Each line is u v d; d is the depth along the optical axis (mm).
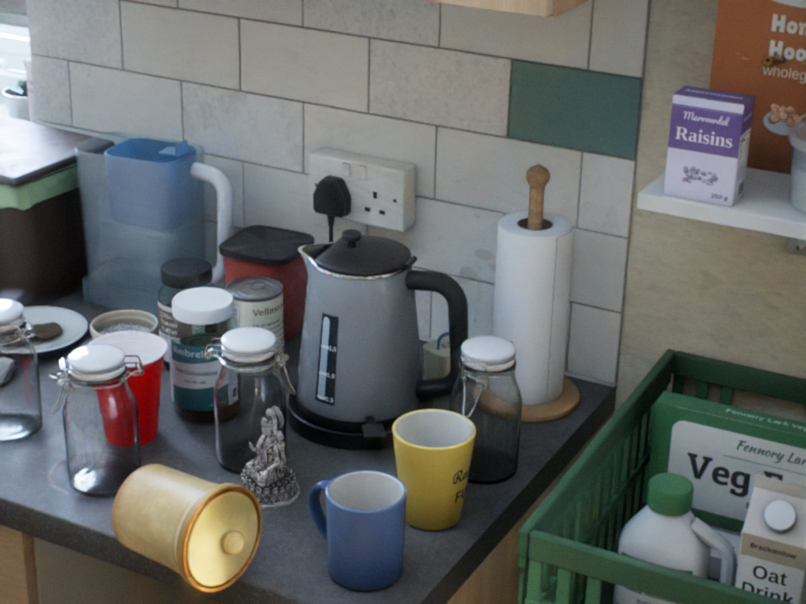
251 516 1505
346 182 1966
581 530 1650
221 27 2019
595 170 1829
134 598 1935
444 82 1886
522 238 1759
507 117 1861
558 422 1833
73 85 2181
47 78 2200
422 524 1597
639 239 1842
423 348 1909
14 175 1987
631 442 1768
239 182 2099
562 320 1820
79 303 2131
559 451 1775
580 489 1605
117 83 2140
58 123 2221
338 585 1505
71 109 2201
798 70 1589
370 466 1725
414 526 1603
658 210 1564
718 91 1532
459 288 1720
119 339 1774
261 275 1977
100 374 1594
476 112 1879
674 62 1740
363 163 1945
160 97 2111
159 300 1924
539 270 1772
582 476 1594
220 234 2031
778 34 1586
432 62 1884
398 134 1945
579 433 1830
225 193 2004
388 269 1707
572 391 1884
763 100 1619
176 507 1466
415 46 1887
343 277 1702
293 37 1969
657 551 1585
